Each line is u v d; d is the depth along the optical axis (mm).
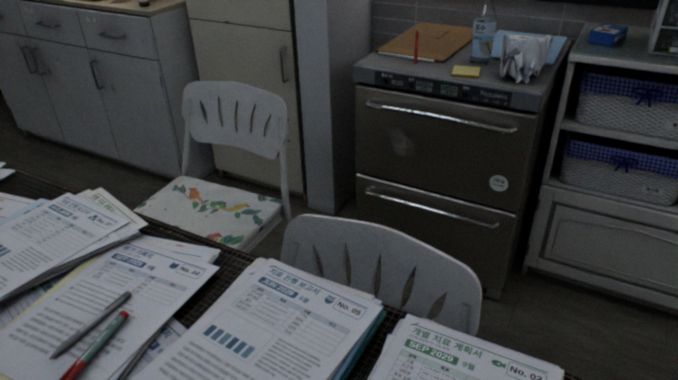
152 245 906
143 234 957
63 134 2744
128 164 2665
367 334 713
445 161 1566
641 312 1713
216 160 2466
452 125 1495
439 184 1619
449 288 807
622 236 1604
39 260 858
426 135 1555
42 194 1087
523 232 1913
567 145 1584
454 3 1898
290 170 2248
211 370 645
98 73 2328
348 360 668
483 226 1576
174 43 2158
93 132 2589
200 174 2508
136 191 2449
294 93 2024
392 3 2017
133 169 2633
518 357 650
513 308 1743
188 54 2243
